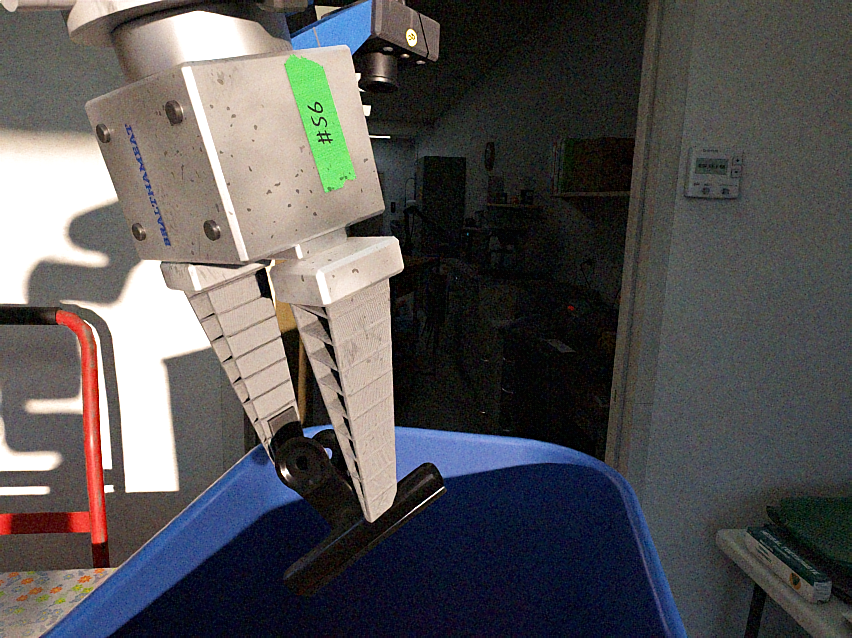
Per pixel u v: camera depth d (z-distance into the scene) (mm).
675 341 1318
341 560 242
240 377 258
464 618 482
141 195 200
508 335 3207
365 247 190
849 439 1415
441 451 467
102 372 1193
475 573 475
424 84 7496
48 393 1189
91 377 989
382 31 228
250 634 411
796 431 1395
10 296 1147
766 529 1272
